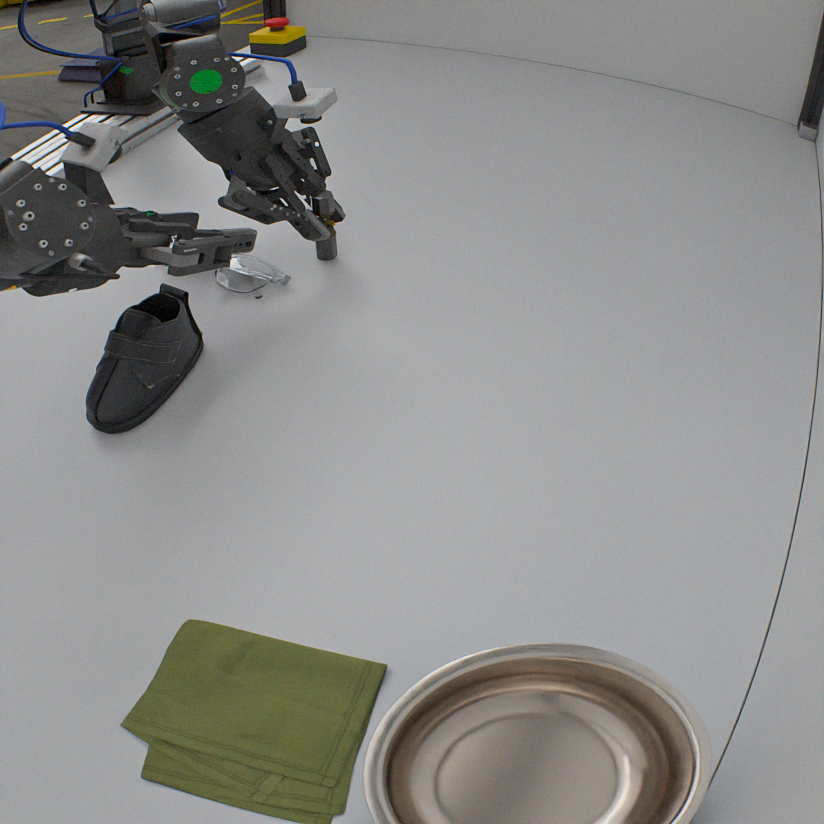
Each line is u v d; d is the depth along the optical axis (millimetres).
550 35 1050
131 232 482
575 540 508
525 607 473
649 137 918
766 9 837
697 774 328
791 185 858
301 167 631
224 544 500
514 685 413
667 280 701
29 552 488
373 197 785
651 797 360
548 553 501
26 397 586
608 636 459
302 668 434
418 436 566
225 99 502
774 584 482
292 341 632
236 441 560
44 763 380
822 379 597
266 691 426
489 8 1038
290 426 570
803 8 802
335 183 806
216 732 405
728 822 309
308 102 527
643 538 509
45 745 389
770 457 557
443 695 389
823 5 780
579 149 879
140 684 427
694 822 358
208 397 589
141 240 470
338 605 472
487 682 406
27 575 475
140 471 539
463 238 735
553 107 968
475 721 407
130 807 366
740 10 861
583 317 659
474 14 1059
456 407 586
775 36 877
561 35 1043
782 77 944
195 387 596
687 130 946
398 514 520
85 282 458
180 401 585
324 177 666
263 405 584
